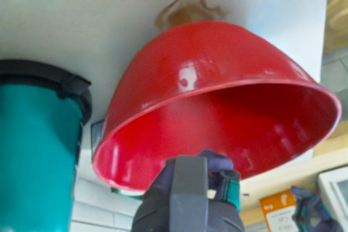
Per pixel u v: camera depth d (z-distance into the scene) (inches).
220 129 18.87
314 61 18.64
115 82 16.98
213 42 10.60
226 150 18.61
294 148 16.04
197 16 13.79
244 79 8.82
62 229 12.76
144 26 13.79
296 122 15.59
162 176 6.61
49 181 12.75
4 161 12.13
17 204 11.59
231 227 5.27
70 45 14.00
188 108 19.07
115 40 14.22
